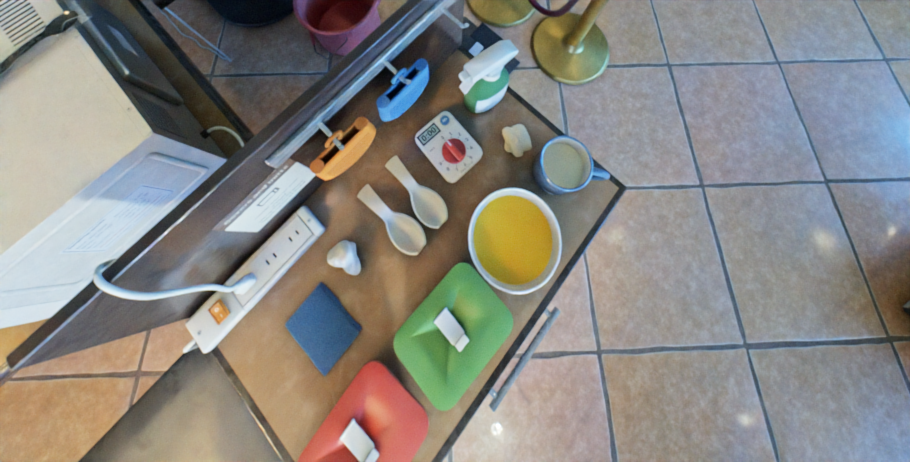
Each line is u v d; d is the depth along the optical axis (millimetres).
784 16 1876
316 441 546
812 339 1340
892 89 1729
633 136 1622
